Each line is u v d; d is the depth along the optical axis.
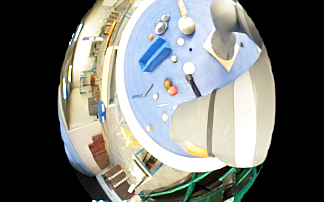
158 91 0.795
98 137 5.296
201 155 0.178
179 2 0.471
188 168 0.609
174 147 0.783
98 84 5.009
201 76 0.578
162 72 0.747
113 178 3.017
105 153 6.262
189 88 0.641
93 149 4.638
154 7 0.675
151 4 0.687
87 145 4.076
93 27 2.682
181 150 0.745
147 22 0.763
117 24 1.312
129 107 1.068
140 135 0.927
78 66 3.404
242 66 0.363
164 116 0.747
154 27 0.724
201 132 0.111
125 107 1.028
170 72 0.707
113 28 1.300
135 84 0.960
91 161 4.786
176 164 0.684
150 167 1.927
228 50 0.334
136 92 0.965
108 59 1.253
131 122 0.980
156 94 0.783
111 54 1.171
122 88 1.073
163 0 0.587
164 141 0.837
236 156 0.050
